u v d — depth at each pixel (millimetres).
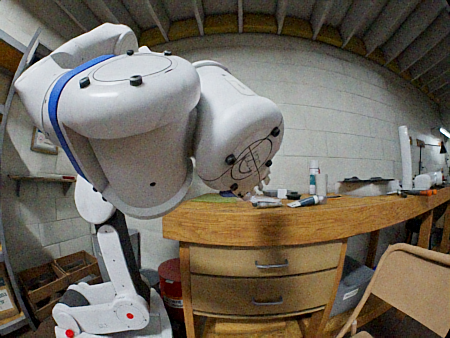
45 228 681
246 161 106
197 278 426
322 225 380
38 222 614
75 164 83
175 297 784
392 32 658
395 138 990
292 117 1140
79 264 997
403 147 564
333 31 1068
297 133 1125
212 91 99
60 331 162
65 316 211
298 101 1144
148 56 79
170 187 105
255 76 1200
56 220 826
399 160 966
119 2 811
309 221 386
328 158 1081
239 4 925
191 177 131
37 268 457
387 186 589
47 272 576
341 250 397
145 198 95
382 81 1048
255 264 397
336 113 1099
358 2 594
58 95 51
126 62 69
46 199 737
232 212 422
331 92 1117
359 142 1053
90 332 260
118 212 448
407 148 533
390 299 170
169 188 104
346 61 1118
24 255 383
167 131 73
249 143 92
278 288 397
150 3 834
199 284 424
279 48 1200
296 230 388
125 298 365
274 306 391
